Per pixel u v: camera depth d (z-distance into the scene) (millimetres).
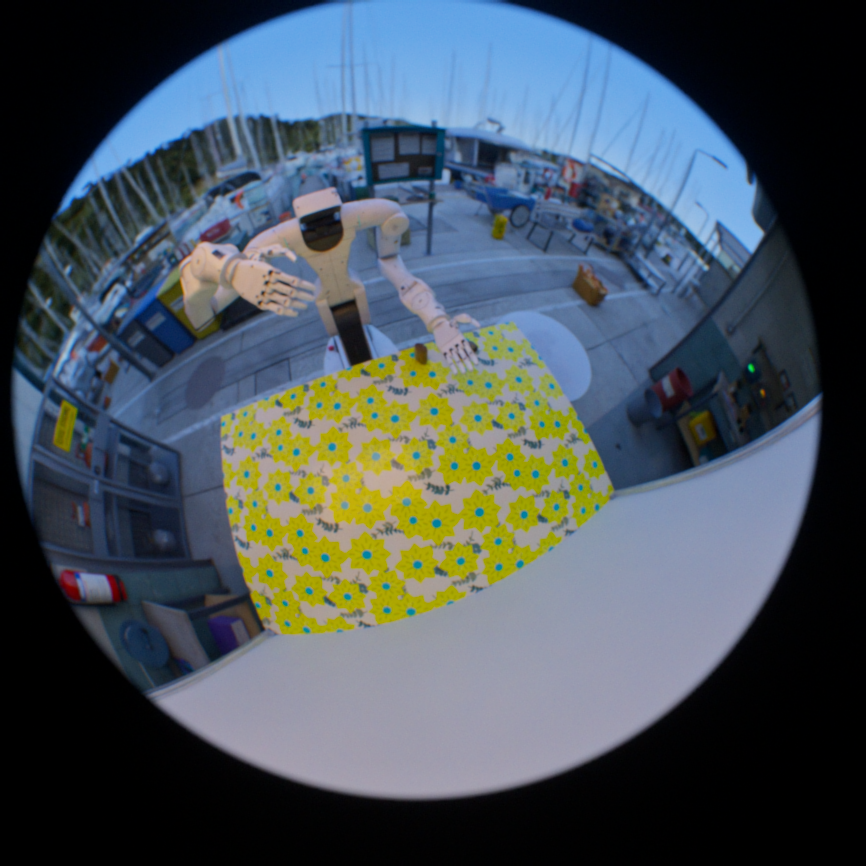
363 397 765
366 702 125
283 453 668
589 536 457
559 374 1156
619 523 403
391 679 190
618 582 211
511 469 656
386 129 1028
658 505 322
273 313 2117
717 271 2539
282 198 4560
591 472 637
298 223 473
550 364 1185
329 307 834
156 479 957
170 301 1348
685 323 2584
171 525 1015
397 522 587
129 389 1681
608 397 1682
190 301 304
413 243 2751
